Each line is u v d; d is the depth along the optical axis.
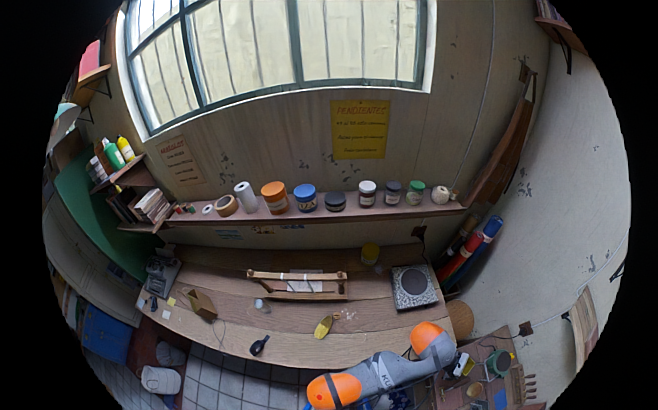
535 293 0.405
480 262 0.894
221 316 0.679
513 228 0.629
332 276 0.631
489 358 0.394
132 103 0.329
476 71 0.341
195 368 0.837
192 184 0.654
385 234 0.950
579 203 0.217
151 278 0.742
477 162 0.601
